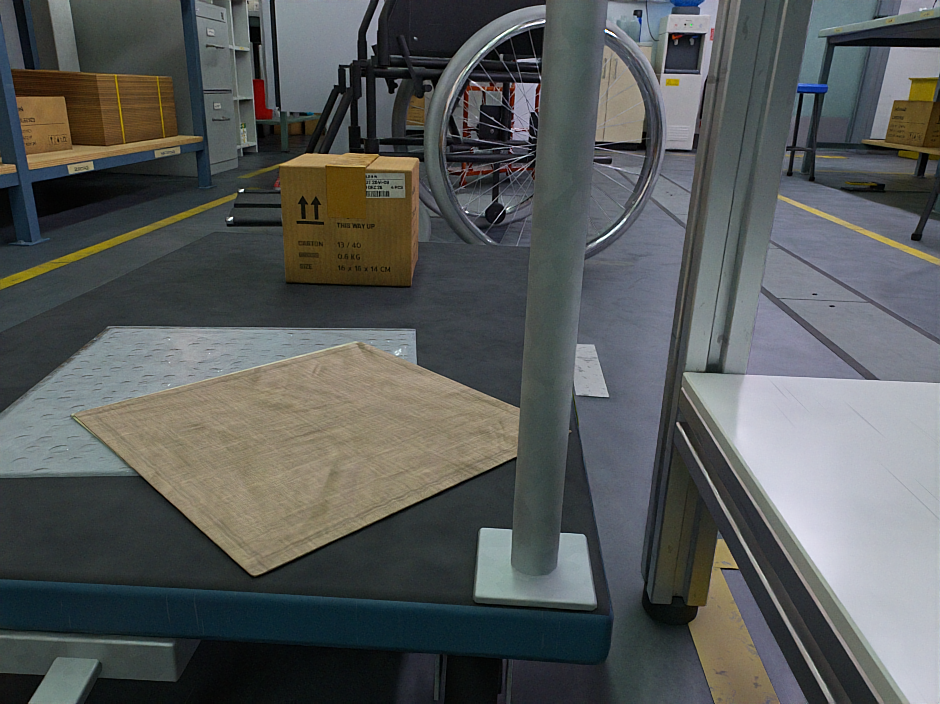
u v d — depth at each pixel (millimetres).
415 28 1684
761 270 541
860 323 1535
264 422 537
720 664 607
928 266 2086
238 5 4255
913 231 2627
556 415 345
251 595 368
